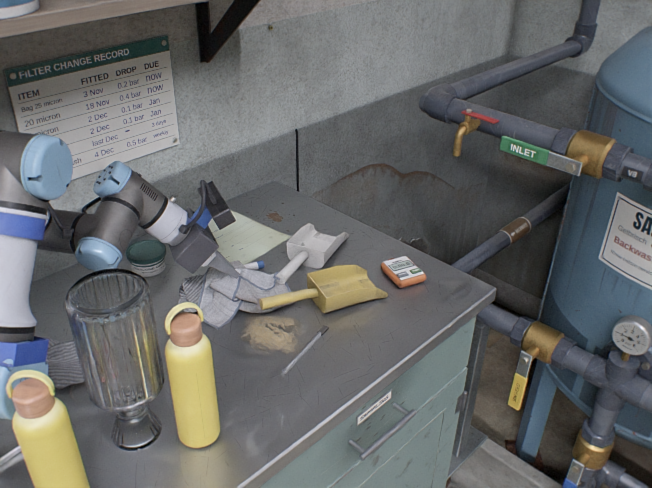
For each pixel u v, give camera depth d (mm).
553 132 1158
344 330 1050
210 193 1004
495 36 2006
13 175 700
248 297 1069
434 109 1302
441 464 1365
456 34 1844
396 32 1643
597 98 1337
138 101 1173
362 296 1091
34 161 694
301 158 1566
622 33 1826
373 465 1102
